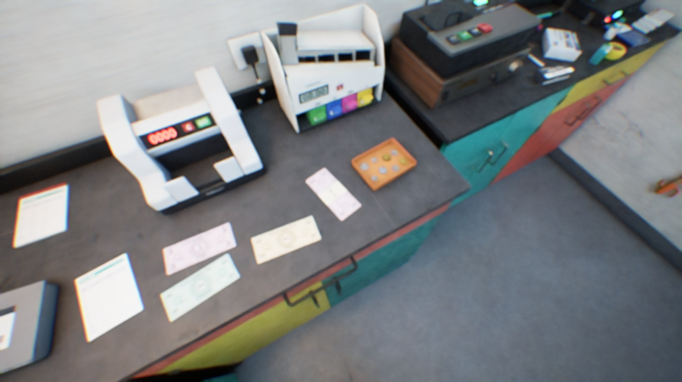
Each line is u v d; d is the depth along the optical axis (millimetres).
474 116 891
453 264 1551
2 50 533
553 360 1325
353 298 1450
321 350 1327
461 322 1401
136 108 665
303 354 1317
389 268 1309
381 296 1457
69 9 535
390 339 1356
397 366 1300
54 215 682
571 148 1798
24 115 629
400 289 1477
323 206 716
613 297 1477
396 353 1327
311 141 825
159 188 641
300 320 1178
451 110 903
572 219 1708
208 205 711
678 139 1335
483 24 808
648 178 1504
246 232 676
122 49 625
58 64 590
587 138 1688
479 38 784
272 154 798
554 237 1645
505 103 925
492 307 1440
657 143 1409
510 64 922
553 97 1030
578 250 1607
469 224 1677
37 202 699
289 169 773
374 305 1434
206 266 632
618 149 1570
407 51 884
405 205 722
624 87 1431
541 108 1059
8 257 634
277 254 648
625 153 1549
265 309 739
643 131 1438
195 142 671
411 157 775
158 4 596
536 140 1423
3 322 534
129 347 549
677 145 1347
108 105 612
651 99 1359
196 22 656
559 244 1623
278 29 632
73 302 588
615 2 1171
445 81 817
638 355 1342
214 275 621
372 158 791
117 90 683
